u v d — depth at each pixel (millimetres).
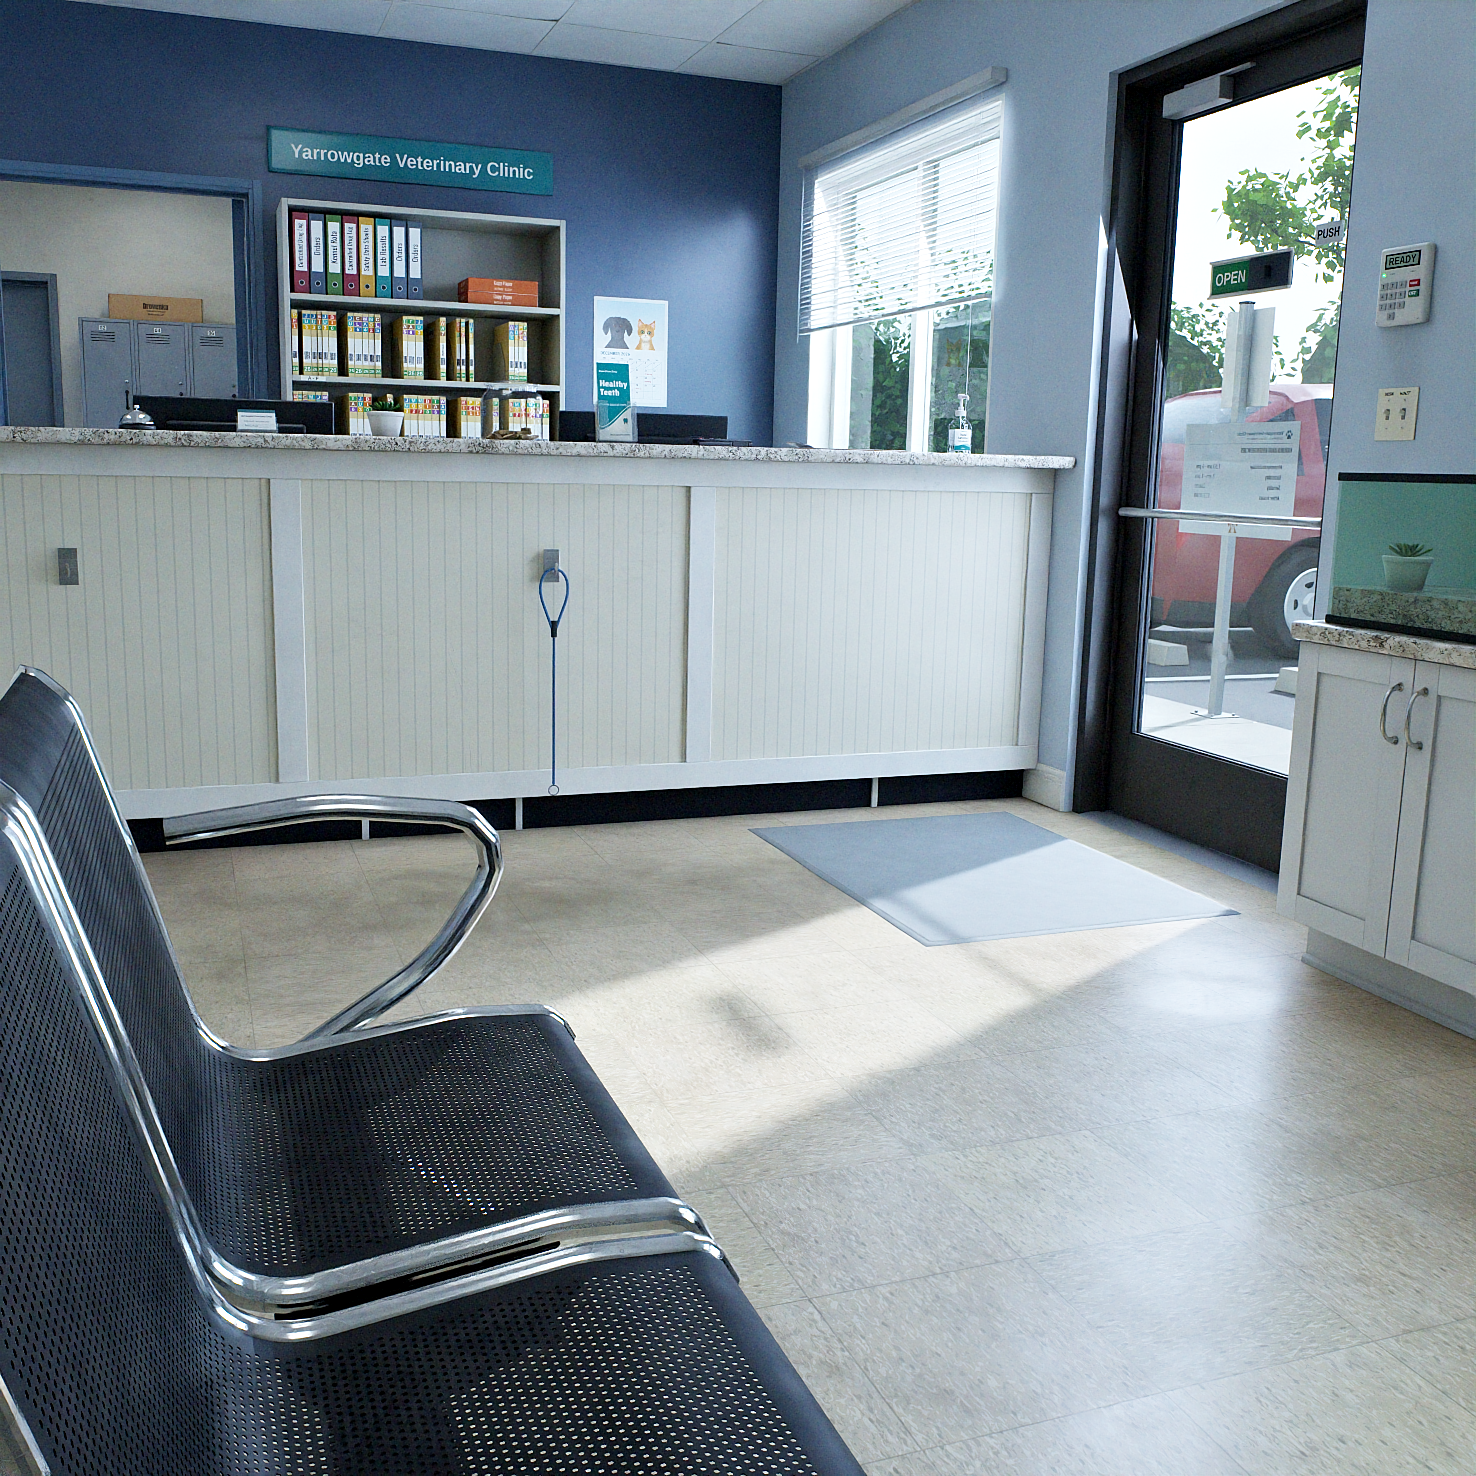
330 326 5577
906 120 5197
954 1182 2135
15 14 5307
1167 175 4110
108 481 3573
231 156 5641
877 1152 2225
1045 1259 1930
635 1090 2426
